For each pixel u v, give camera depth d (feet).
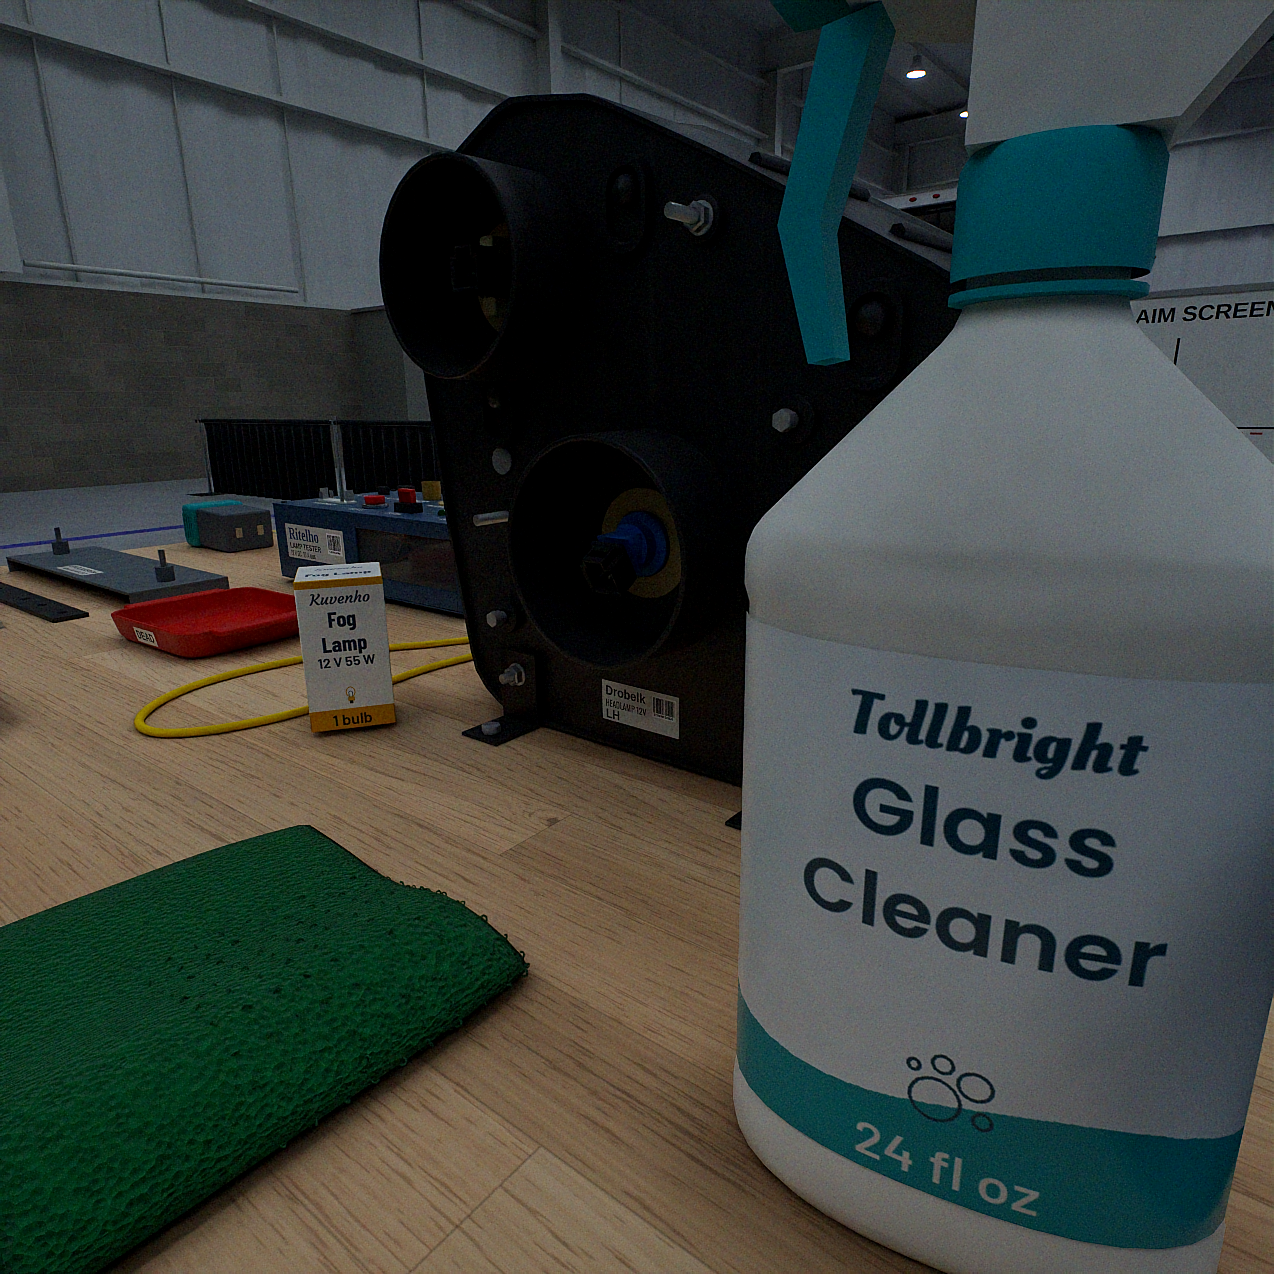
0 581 2.961
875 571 0.485
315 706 1.521
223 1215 0.638
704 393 1.213
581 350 1.334
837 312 0.544
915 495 0.473
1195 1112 0.504
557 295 1.258
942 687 0.481
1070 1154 0.522
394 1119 0.720
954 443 0.466
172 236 38.555
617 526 1.345
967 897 0.505
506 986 0.851
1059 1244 0.542
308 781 1.364
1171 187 81.111
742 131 71.714
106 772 1.409
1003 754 0.475
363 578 1.490
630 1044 0.799
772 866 0.587
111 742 1.534
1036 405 0.449
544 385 1.398
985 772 0.482
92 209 35.960
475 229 1.416
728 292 1.155
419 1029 0.774
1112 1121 0.510
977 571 0.456
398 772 1.393
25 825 1.235
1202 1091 0.500
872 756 0.513
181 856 1.143
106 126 36.019
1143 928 0.474
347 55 43.732
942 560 0.464
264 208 41.567
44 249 34.991
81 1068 0.679
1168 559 0.421
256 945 0.879
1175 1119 0.504
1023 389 0.453
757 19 68.721
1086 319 0.450
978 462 0.458
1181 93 0.412
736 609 1.261
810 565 0.512
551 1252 0.607
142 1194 0.608
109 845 1.175
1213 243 79.979
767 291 1.119
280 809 1.271
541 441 1.430
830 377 1.092
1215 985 0.479
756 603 0.564
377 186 46.028
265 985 0.776
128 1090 0.660
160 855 1.147
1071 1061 0.506
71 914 0.953
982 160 0.459
